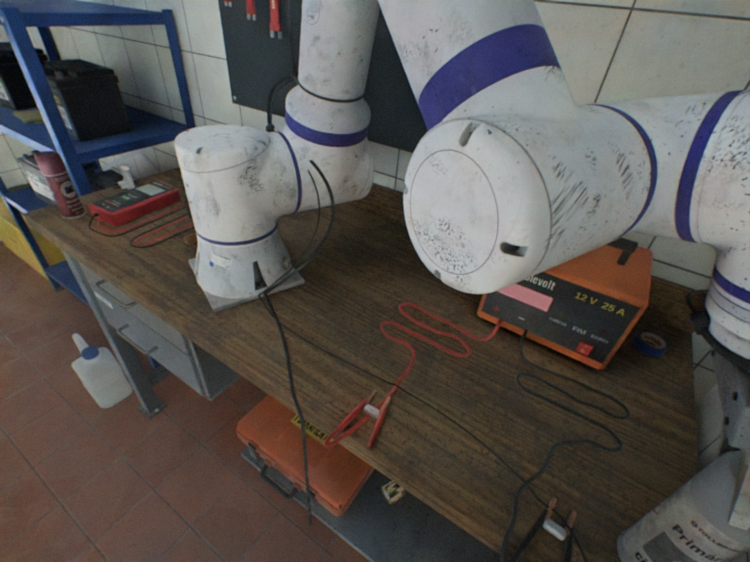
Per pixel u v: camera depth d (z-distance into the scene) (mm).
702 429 788
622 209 219
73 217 964
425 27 221
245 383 1656
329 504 1069
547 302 653
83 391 1567
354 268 879
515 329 719
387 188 1032
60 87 1084
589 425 588
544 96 204
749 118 213
